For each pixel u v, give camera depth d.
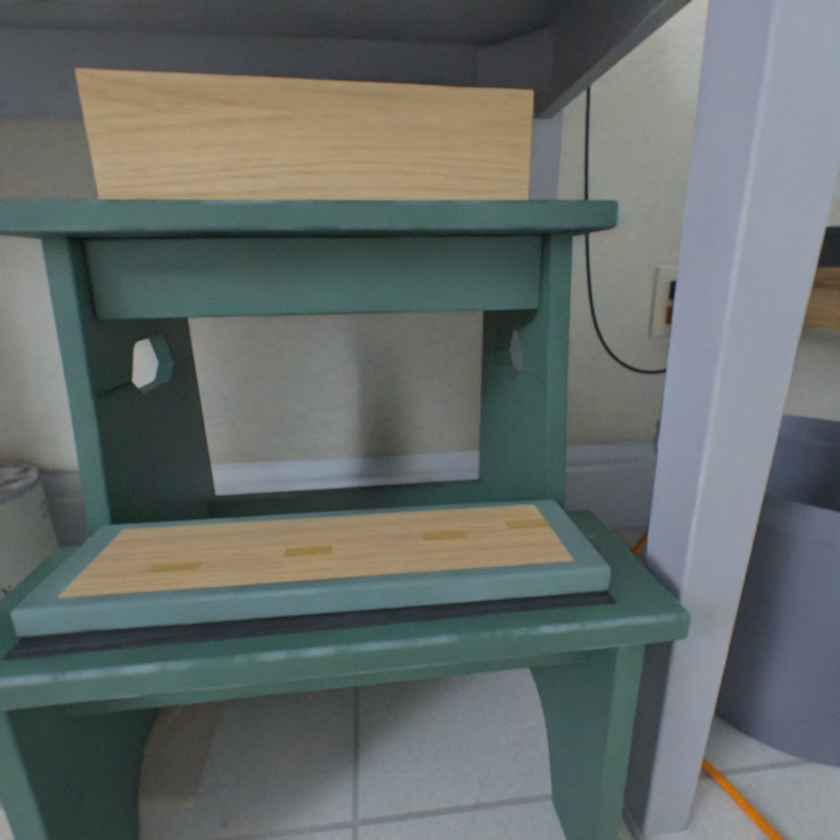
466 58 0.573
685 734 0.364
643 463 0.842
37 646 0.256
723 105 0.262
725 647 0.342
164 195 0.322
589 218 0.334
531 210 0.328
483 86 0.577
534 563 0.292
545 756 0.461
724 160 0.264
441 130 0.339
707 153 0.276
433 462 0.799
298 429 0.768
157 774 0.445
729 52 0.256
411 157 0.341
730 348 0.275
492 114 0.342
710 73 0.270
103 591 0.272
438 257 0.373
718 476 0.299
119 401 0.385
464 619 0.275
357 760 0.460
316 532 0.331
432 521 0.343
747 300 0.267
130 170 0.315
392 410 0.777
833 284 0.626
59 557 0.343
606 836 0.336
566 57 0.488
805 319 0.668
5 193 0.633
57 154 0.628
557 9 0.500
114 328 0.383
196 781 0.441
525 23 0.528
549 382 0.386
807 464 0.598
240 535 0.329
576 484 0.834
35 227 0.297
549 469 0.398
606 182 0.717
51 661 0.249
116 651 0.255
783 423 0.610
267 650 0.255
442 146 0.342
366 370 0.754
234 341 0.719
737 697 0.472
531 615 0.277
